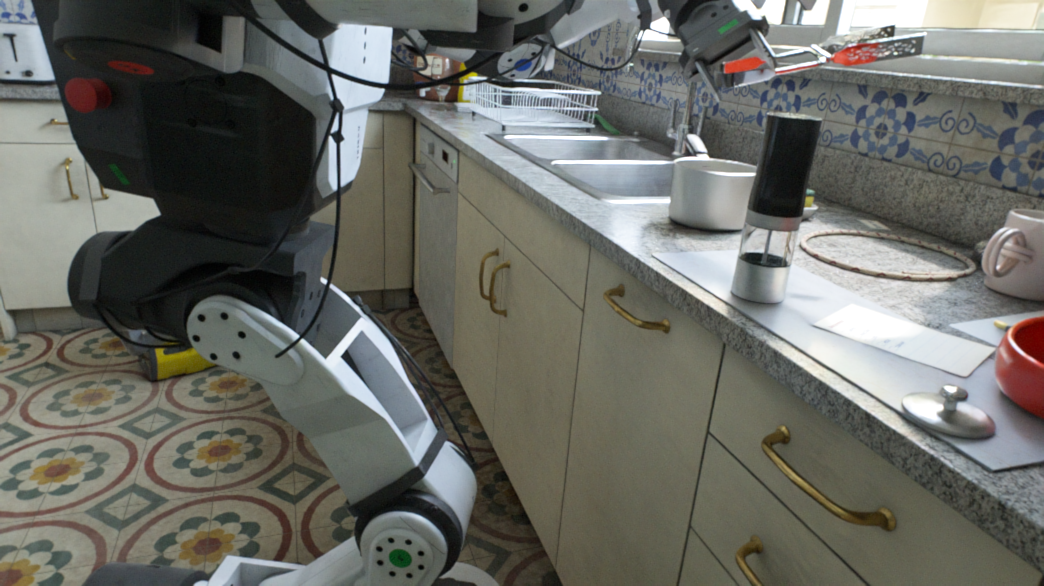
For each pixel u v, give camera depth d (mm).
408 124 2661
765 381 755
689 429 908
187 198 702
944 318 792
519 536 1701
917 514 578
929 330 743
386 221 2777
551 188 1319
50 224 2396
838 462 660
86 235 2445
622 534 1120
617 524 1136
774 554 758
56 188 2361
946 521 553
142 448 1938
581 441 1261
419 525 836
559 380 1348
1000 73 1071
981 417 554
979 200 1086
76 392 2193
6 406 2092
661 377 970
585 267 1197
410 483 851
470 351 2022
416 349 2644
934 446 527
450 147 2091
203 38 529
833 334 717
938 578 563
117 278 783
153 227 755
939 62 1168
